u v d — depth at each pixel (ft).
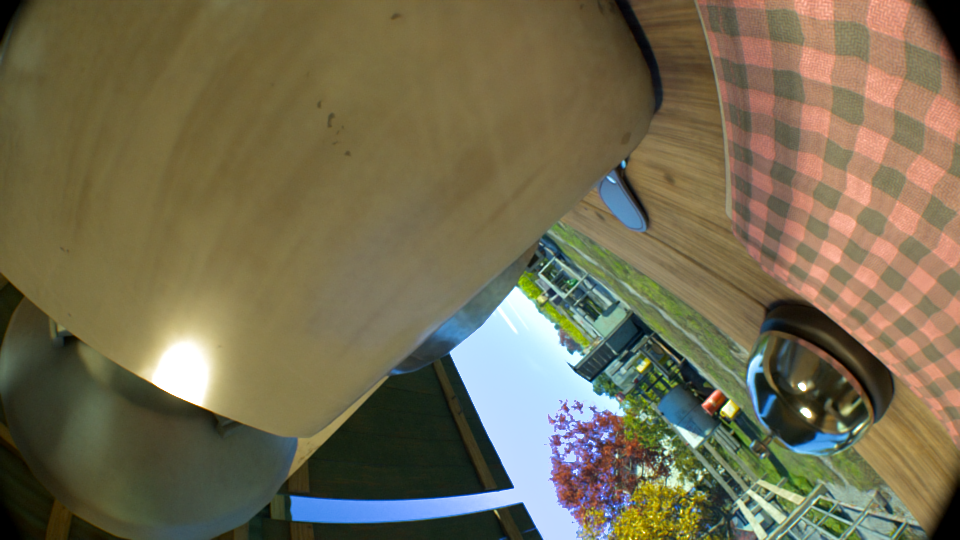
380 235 0.227
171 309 0.186
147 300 0.172
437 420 4.710
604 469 49.480
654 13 0.184
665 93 0.266
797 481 8.426
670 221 0.499
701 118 0.250
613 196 0.595
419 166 0.209
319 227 0.206
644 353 17.530
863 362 0.165
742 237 0.305
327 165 0.186
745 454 20.011
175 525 0.260
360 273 0.237
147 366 0.197
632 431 37.423
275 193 0.181
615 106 0.230
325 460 2.951
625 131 0.251
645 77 0.229
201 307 0.197
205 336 0.211
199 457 0.357
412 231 0.234
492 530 3.211
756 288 0.380
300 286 0.224
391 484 3.165
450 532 2.920
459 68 0.179
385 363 0.309
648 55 0.237
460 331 0.384
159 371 0.205
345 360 0.279
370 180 0.202
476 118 0.203
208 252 0.180
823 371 0.209
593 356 20.459
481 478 3.962
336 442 3.252
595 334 34.443
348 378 0.296
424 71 0.174
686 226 0.460
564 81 0.205
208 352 0.219
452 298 0.291
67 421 0.168
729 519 28.086
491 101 0.199
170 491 0.281
